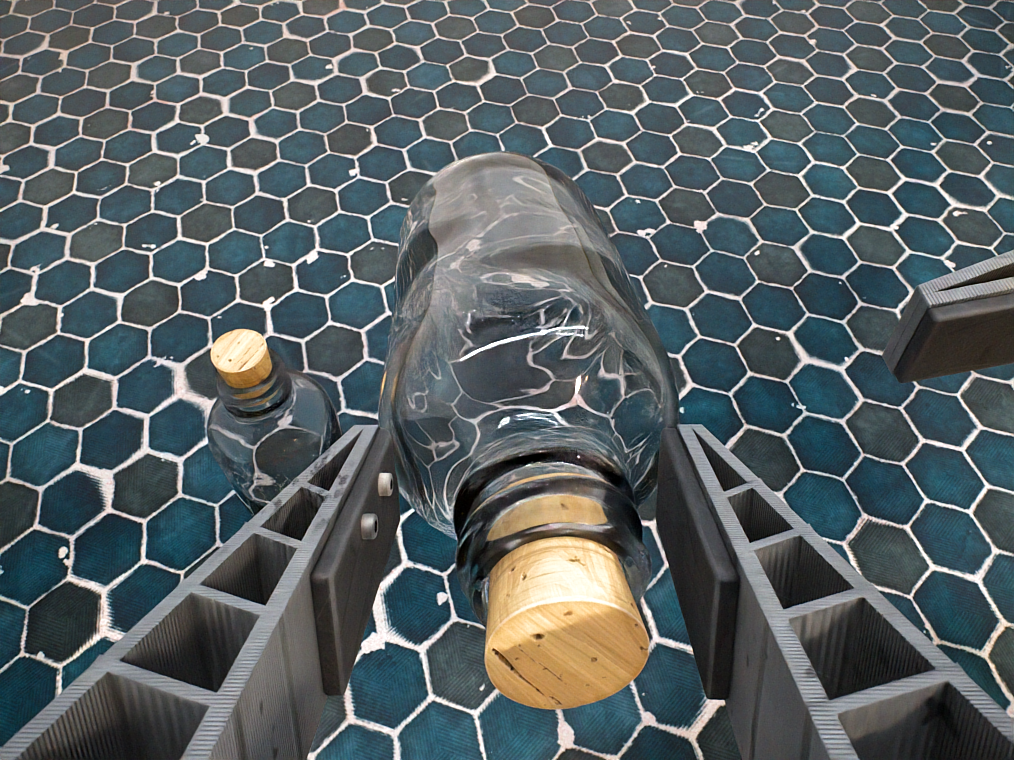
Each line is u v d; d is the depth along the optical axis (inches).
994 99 17.82
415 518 11.68
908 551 11.34
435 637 10.63
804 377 13.20
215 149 16.83
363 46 19.18
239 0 20.48
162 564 11.26
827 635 2.40
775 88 18.10
